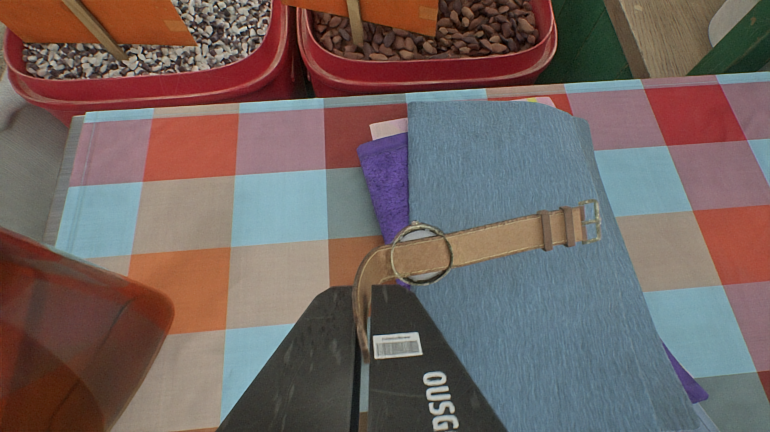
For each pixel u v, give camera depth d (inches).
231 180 10.88
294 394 4.18
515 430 7.97
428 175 10.05
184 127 11.47
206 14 20.93
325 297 5.48
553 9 31.48
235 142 11.33
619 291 9.08
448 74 20.93
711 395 9.14
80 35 18.88
